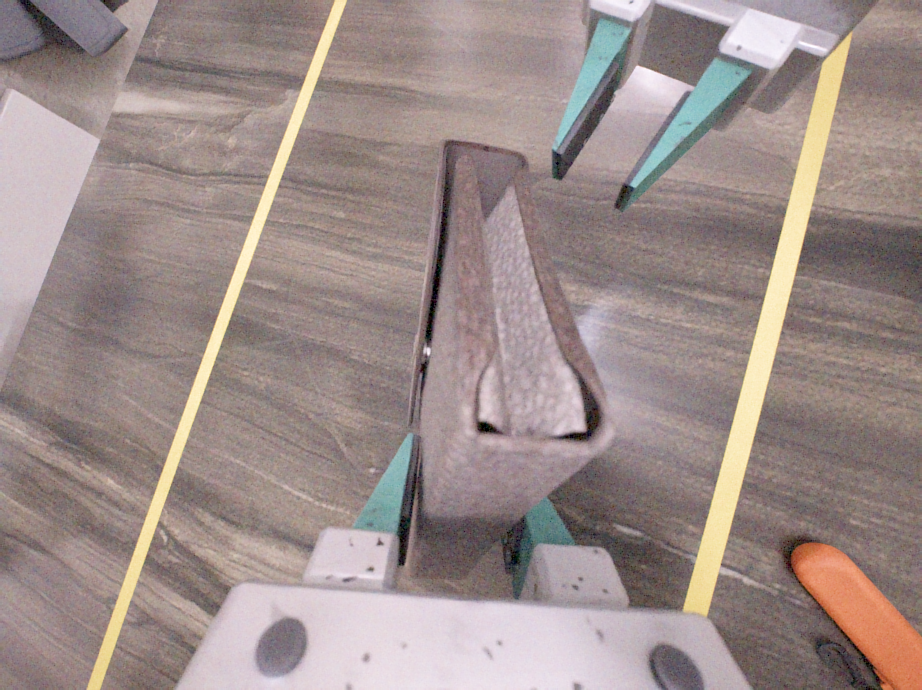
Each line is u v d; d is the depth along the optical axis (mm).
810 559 228
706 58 106
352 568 63
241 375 363
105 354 406
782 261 273
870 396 250
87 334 417
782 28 84
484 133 341
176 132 430
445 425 57
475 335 53
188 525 353
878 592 215
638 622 50
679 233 292
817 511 247
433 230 90
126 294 412
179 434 370
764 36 86
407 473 94
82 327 420
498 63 348
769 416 261
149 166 432
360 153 368
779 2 87
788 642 241
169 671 336
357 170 366
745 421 264
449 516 74
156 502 365
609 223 305
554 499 285
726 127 110
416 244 341
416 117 360
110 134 455
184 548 351
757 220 280
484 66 351
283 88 403
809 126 281
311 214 371
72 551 380
